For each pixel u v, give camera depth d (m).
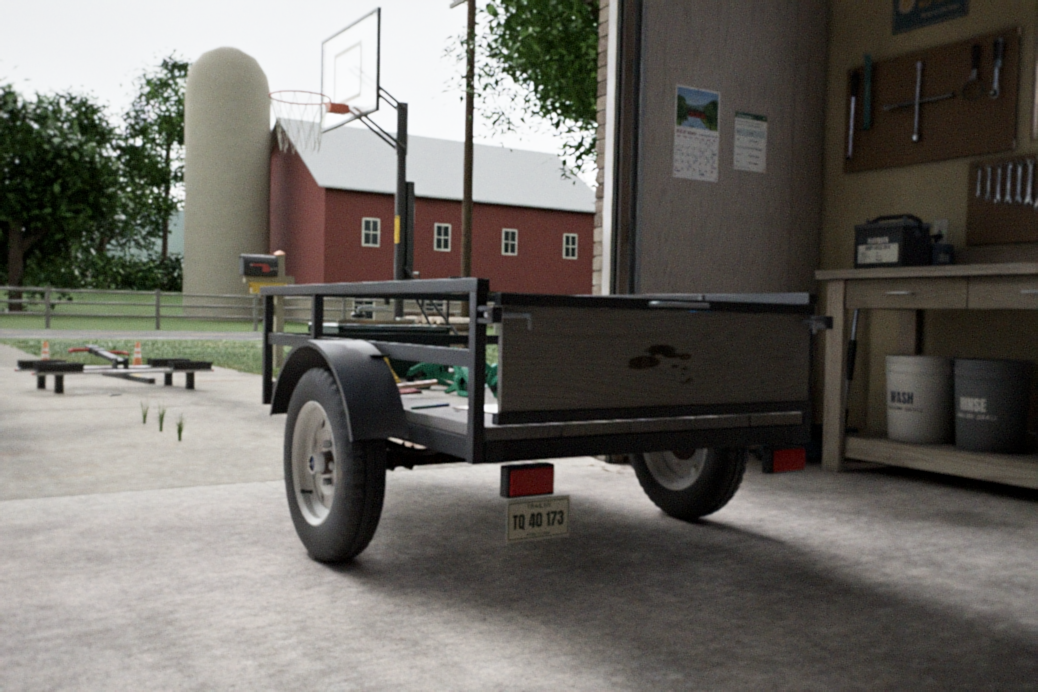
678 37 4.583
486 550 2.768
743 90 4.815
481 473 4.111
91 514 3.142
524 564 2.622
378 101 7.251
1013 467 3.722
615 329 2.319
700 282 4.715
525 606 2.244
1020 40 4.245
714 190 4.740
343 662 1.862
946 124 4.509
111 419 5.795
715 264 4.762
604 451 2.348
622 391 2.337
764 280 4.943
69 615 2.117
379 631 2.046
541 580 2.467
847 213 5.002
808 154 5.074
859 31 4.948
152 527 2.972
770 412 2.596
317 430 2.710
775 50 4.919
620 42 4.404
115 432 5.199
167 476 3.875
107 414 6.059
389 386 2.455
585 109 16.941
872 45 4.882
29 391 7.553
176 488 3.621
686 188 4.645
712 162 4.724
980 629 2.167
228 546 2.752
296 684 1.749
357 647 1.947
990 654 2.005
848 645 2.033
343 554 2.514
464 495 3.602
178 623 2.074
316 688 1.732
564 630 2.080
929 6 4.614
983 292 3.784
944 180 4.542
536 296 2.189
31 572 2.451
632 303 2.335
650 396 2.384
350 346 2.562
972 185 4.399
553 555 2.728
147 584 2.361
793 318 2.636
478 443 2.168
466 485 3.814
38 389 7.748
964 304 3.850
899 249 4.172
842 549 2.891
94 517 3.098
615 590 2.393
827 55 5.117
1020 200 4.192
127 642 1.953
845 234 5.012
